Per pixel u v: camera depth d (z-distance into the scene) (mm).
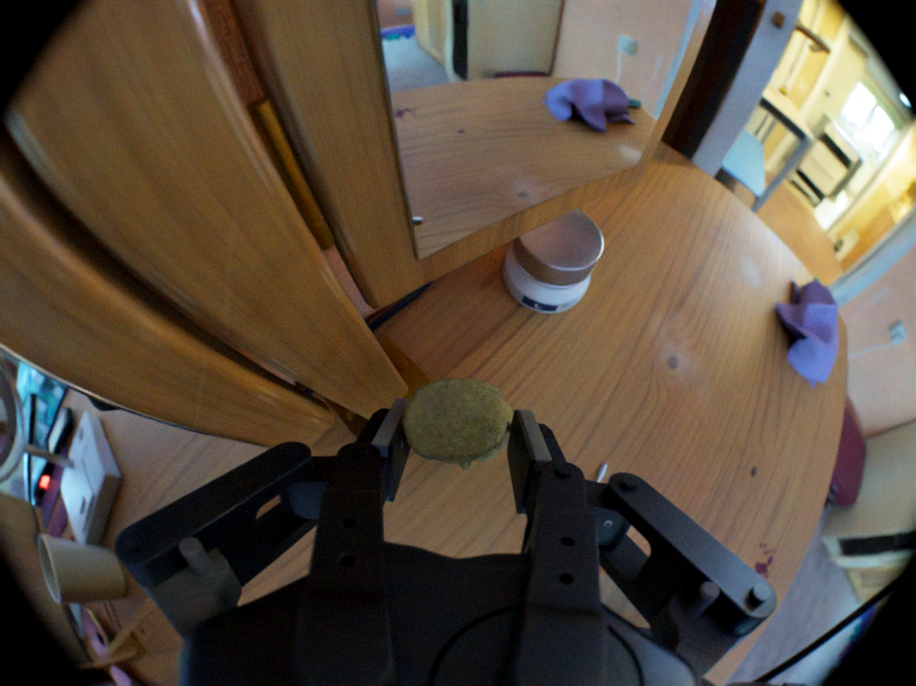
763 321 215
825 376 174
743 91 190
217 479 55
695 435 181
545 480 74
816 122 1132
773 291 229
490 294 227
